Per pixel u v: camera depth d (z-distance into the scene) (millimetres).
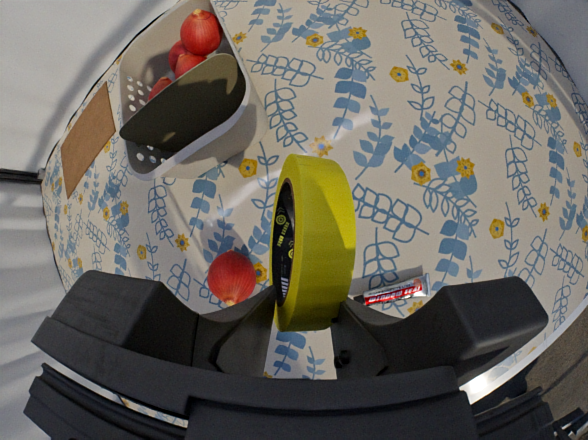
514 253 252
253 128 281
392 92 293
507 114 249
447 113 275
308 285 90
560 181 225
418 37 278
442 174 280
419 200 288
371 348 53
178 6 249
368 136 302
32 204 482
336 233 92
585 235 207
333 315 100
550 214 233
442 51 270
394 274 296
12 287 320
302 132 322
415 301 289
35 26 188
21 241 401
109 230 416
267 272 335
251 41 340
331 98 312
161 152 332
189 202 364
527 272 245
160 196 379
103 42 365
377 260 302
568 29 139
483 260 266
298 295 90
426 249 286
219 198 351
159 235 380
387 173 298
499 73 247
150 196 385
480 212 267
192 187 362
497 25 237
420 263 288
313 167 107
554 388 789
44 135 431
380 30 292
